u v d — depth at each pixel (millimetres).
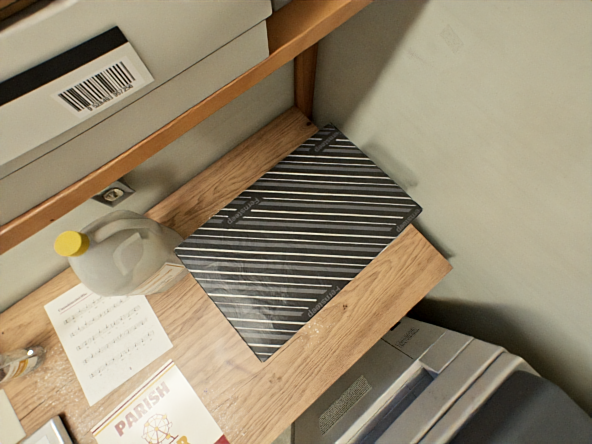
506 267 578
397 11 401
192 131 563
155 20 144
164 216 669
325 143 519
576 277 461
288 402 565
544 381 404
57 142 161
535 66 316
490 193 481
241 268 462
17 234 196
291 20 231
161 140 214
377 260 636
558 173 371
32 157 159
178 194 683
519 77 334
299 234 475
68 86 141
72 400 572
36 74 130
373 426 638
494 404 425
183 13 150
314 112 816
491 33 328
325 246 469
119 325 606
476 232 580
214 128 603
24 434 559
